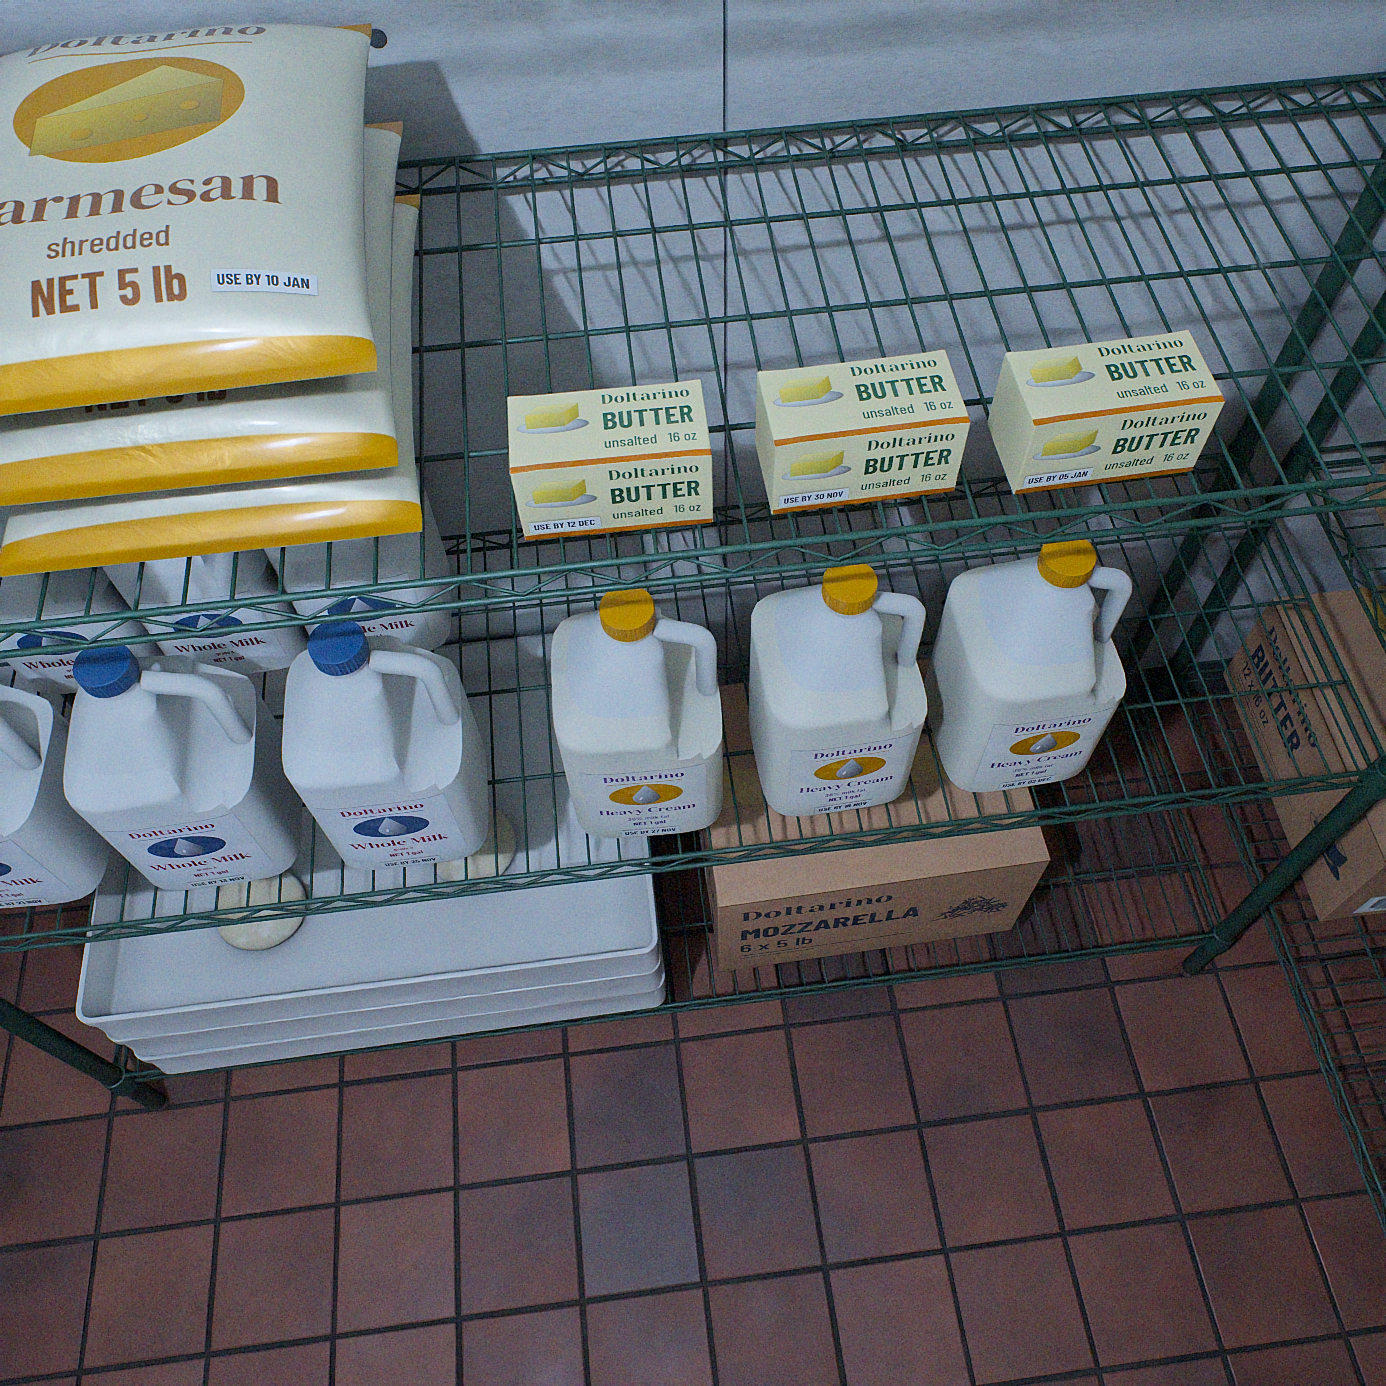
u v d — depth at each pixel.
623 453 0.736
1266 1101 1.672
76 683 1.270
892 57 0.995
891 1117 1.668
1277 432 1.465
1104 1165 1.632
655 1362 1.520
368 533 0.753
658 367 1.251
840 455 0.754
